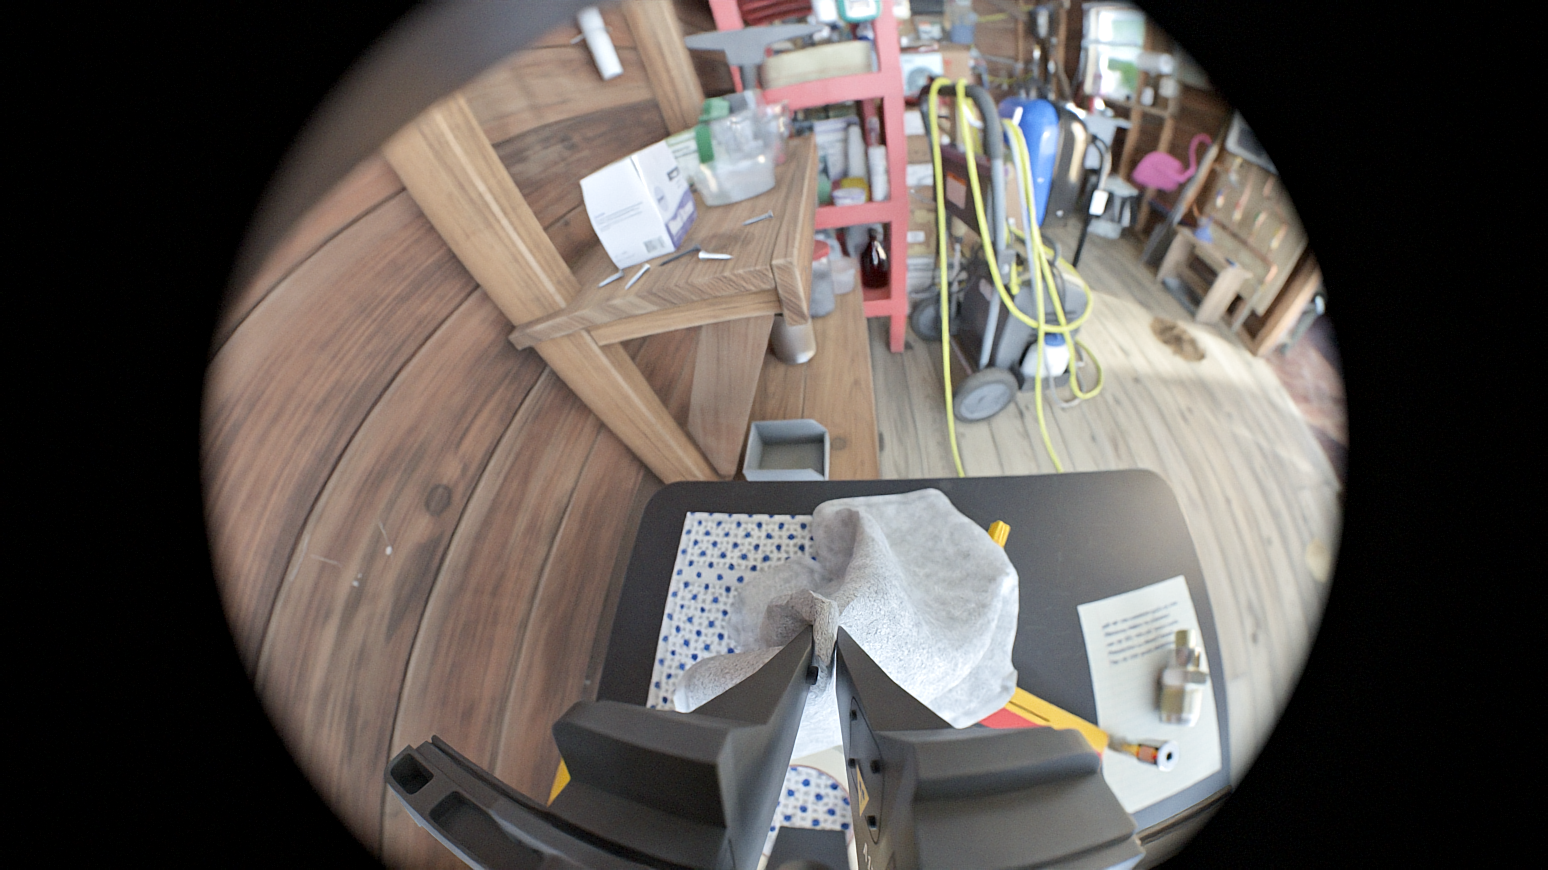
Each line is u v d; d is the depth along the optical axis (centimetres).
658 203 24.9
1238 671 37.6
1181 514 19.8
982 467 102.6
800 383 73.9
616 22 33.2
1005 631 18.2
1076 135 71.4
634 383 39.2
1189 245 102.1
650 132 50.6
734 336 35.1
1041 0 116.4
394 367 18.3
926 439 114.0
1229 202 70.5
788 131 119.0
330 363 13.1
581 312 26.2
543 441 34.9
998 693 16.2
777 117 113.8
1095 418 99.5
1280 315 61.1
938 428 115.2
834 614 10.1
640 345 54.0
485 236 21.0
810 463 61.2
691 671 13.2
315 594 10.9
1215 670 11.9
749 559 29.2
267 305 7.6
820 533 25.4
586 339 31.5
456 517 23.9
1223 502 64.9
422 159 14.1
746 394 43.1
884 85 59.6
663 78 46.8
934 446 111.7
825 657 9.2
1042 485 26.2
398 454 18.9
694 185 47.0
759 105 48.4
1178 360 99.8
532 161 28.2
